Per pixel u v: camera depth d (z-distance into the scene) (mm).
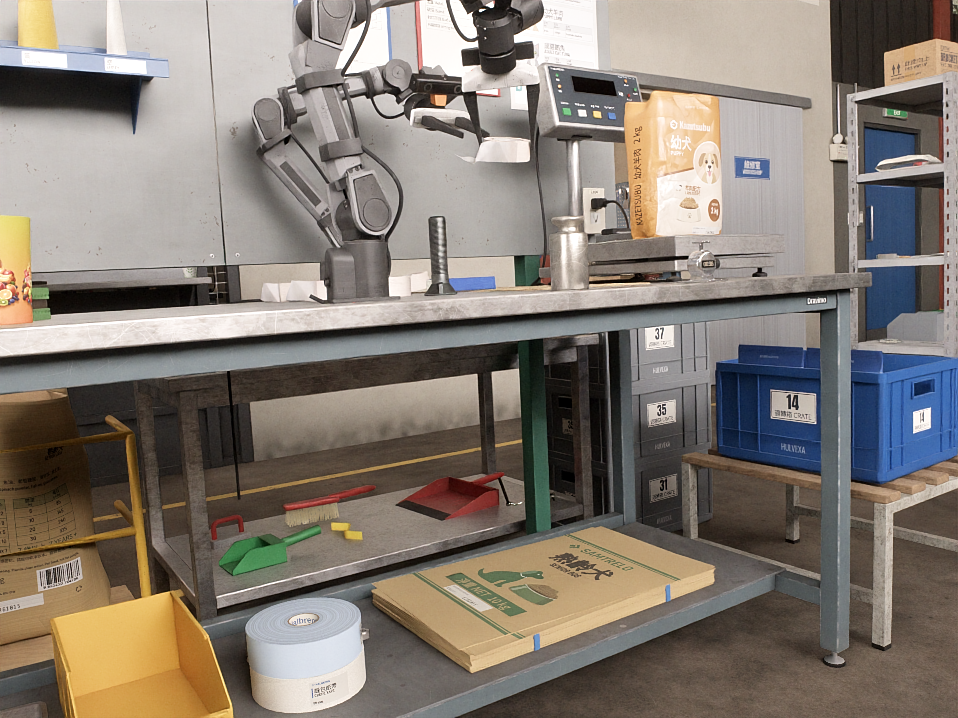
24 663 1702
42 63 1321
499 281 4920
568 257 1240
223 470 3966
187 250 1616
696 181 1703
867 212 7157
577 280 1244
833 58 6743
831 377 1659
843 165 6831
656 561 1830
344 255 1136
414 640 1575
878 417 1807
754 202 6118
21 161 1442
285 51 1703
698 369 2708
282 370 1812
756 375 2075
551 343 2234
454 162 1949
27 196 1451
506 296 1134
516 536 2732
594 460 2566
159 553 2102
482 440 2792
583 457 2356
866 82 7032
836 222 6817
